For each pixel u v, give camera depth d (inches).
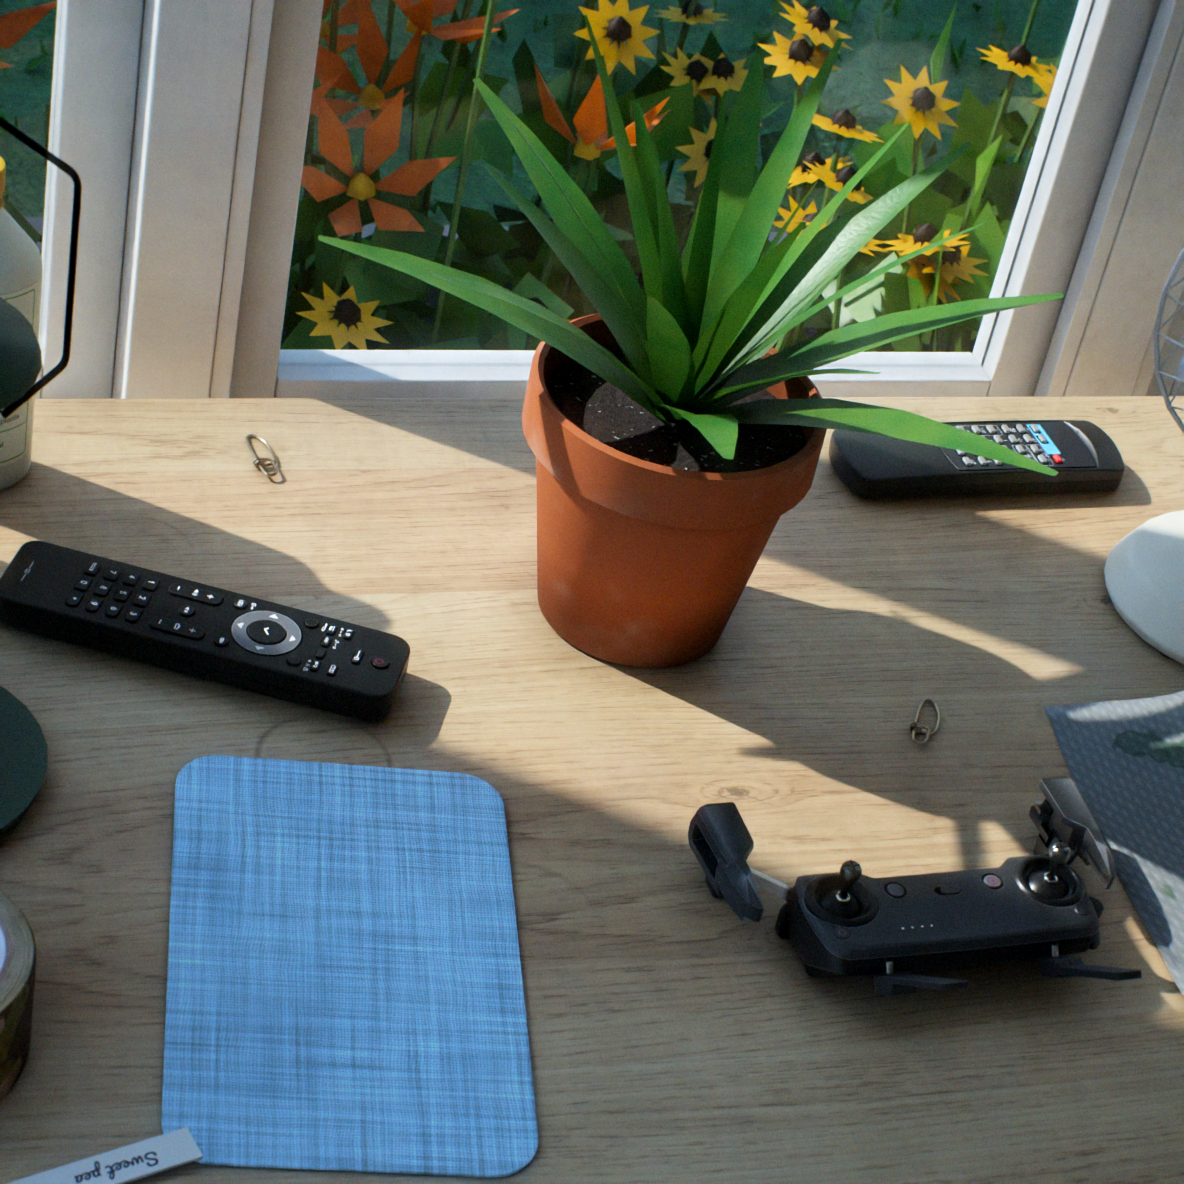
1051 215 65.66
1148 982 48.51
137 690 49.79
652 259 50.76
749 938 47.48
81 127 57.64
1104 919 49.68
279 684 49.91
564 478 50.23
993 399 64.16
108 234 59.42
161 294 59.00
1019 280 66.84
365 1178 41.52
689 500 49.49
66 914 44.85
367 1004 44.36
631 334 51.41
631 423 51.76
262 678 49.91
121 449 55.86
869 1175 43.51
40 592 50.29
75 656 50.24
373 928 45.81
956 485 60.05
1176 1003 48.19
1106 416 64.51
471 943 45.96
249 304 60.77
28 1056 42.23
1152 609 56.83
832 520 58.68
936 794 51.71
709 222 50.72
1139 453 63.41
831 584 56.72
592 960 46.30
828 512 58.91
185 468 55.74
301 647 50.42
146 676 50.16
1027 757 53.18
